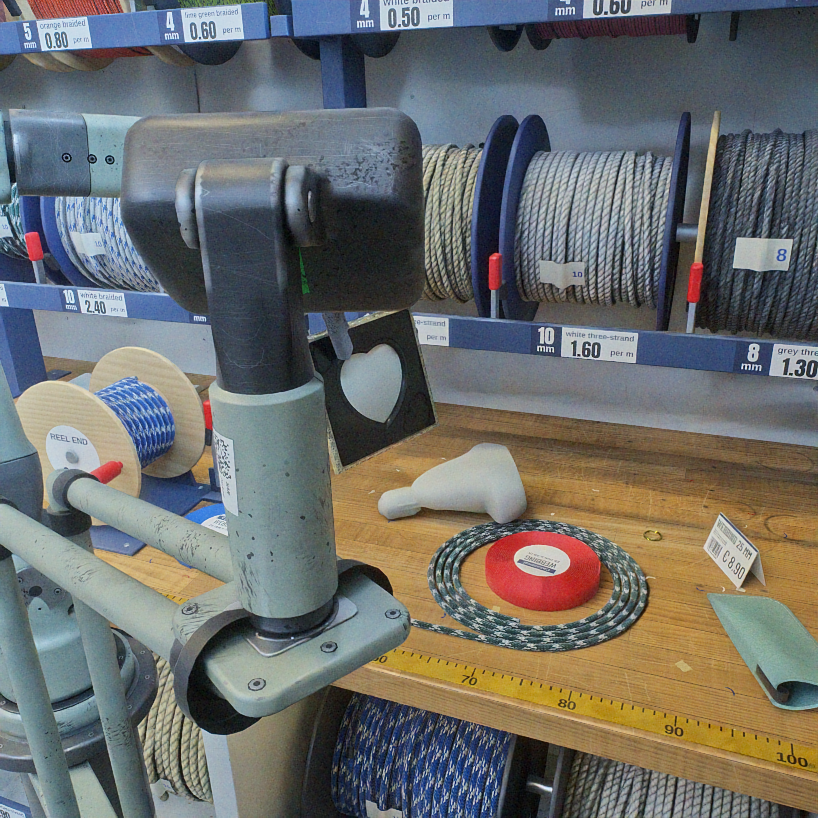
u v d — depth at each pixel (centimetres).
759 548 100.6
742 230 92.1
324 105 113.8
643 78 116.9
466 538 103.7
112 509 38.8
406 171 22.6
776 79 110.8
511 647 83.8
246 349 20.6
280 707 22.4
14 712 68.4
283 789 119.8
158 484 120.8
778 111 112.2
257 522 22.4
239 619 25.1
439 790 116.3
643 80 117.0
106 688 50.4
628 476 120.0
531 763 127.2
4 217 137.5
